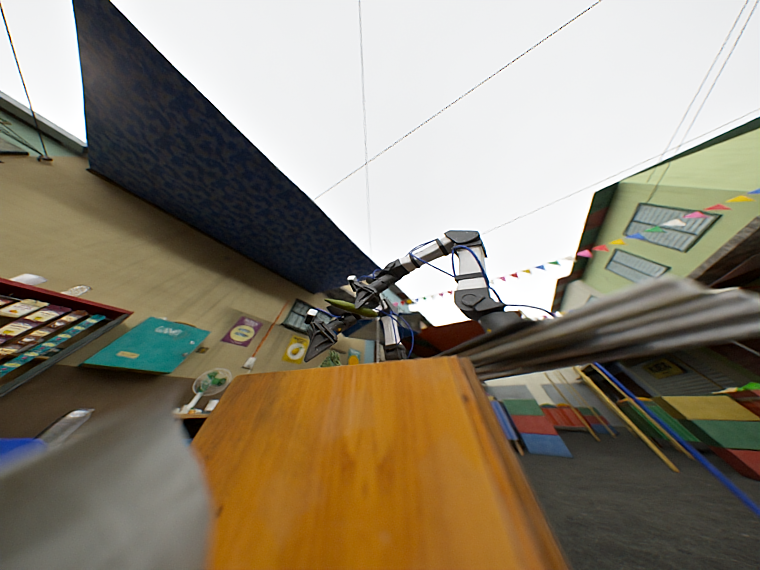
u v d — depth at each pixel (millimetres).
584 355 230
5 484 58
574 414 5433
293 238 2036
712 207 2298
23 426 944
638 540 773
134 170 1546
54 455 66
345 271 2452
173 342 1408
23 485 62
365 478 158
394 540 126
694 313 131
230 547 161
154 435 93
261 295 2476
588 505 1061
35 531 62
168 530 79
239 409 286
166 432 97
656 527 865
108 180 1716
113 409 1174
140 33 903
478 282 343
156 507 80
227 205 1707
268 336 2269
